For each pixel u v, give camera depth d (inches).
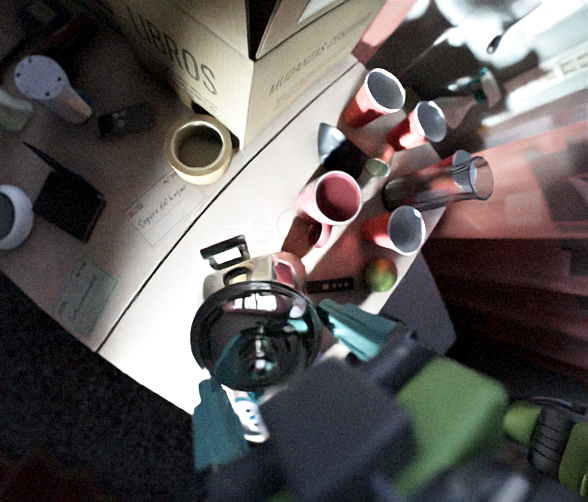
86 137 11.79
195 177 12.63
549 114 16.10
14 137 10.08
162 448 40.44
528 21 10.89
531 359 42.63
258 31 14.40
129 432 38.28
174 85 11.74
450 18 15.67
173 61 9.33
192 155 14.03
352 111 15.55
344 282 17.42
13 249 10.63
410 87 24.35
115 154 12.51
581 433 4.66
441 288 51.37
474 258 33.23
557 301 27.21
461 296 45.41
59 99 8.71
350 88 17.02
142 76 12.51
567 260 20.07
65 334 34.27
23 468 24.99
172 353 14.32
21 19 8.89
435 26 17.19
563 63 12.01
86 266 12.34
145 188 13.29
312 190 12.79
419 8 16.58
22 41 8.99
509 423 8.30
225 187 15.41
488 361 55.30
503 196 21.25
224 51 6.80
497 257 29.38
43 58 7.78
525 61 14.28
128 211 13.02
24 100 9.83
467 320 53.29
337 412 1.98
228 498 2.11
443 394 2.35
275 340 5.66
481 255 32.12
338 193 13.13
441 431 1.99
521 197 19.24
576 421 5.36
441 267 40.09
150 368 13.88
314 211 13.18
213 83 9.18
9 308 30.33
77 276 12.17
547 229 17.76
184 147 13.83
